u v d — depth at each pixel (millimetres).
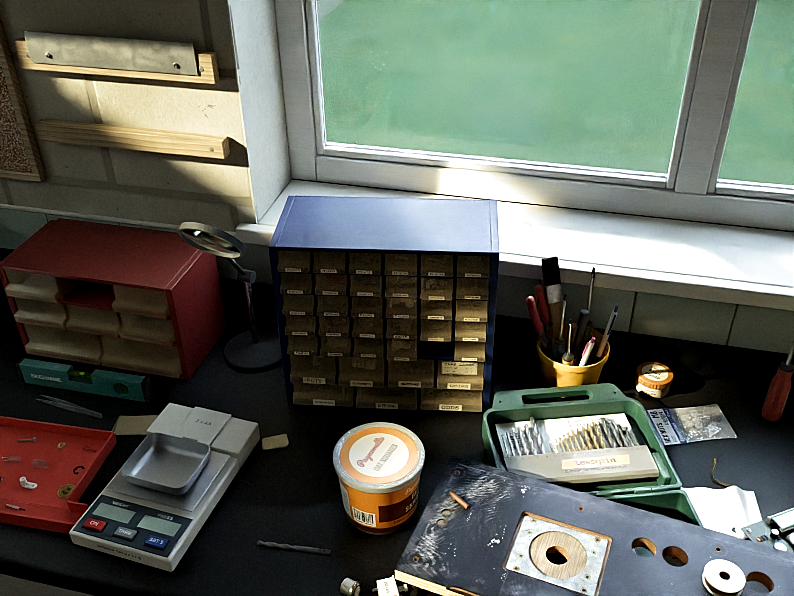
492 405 1290
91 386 1317
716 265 1282
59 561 1061
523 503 1057
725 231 1366
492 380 1339
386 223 1181
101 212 1488
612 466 1145
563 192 1425
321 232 1163
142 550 1038
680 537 1009
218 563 1055
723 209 1370
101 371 1311
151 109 1341
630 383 1328
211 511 1114
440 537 1015
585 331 1281
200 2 1218
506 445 1200
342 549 1070
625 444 1190
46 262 1318
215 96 1298
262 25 1332
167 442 1169
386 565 1048
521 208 1441
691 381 1329
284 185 1518
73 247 1354
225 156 1332
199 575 1041
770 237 1348
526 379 1340
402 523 1086
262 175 1412
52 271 1295
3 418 1254
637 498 1088
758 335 1284
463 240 1139
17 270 1308
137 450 1142
